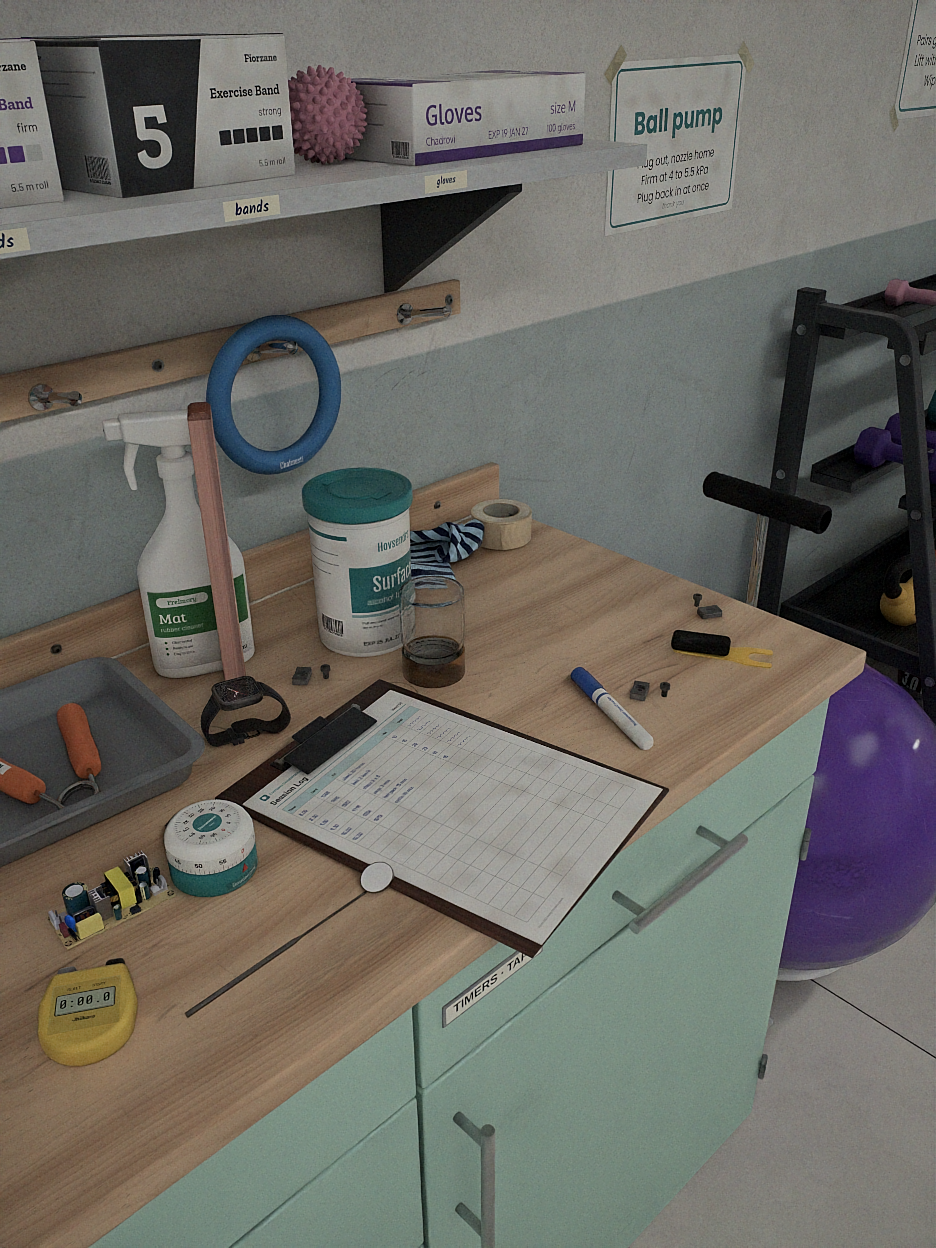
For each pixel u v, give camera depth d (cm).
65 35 89.9
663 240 154.4
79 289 98.2
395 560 108.4
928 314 223.4
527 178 99.2
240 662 104.3
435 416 135.2
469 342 134.8
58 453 102.4
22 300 95.1
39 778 94.4
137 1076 67.9
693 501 185.1
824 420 208.0
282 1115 73.5
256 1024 71.3
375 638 111.3
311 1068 69.8
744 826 112.0
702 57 146.1
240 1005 72.7
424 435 135.1
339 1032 70.8
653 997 111.3
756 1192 149.1
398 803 90.5
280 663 111.4
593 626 117.5
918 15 180.0
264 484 120.5
